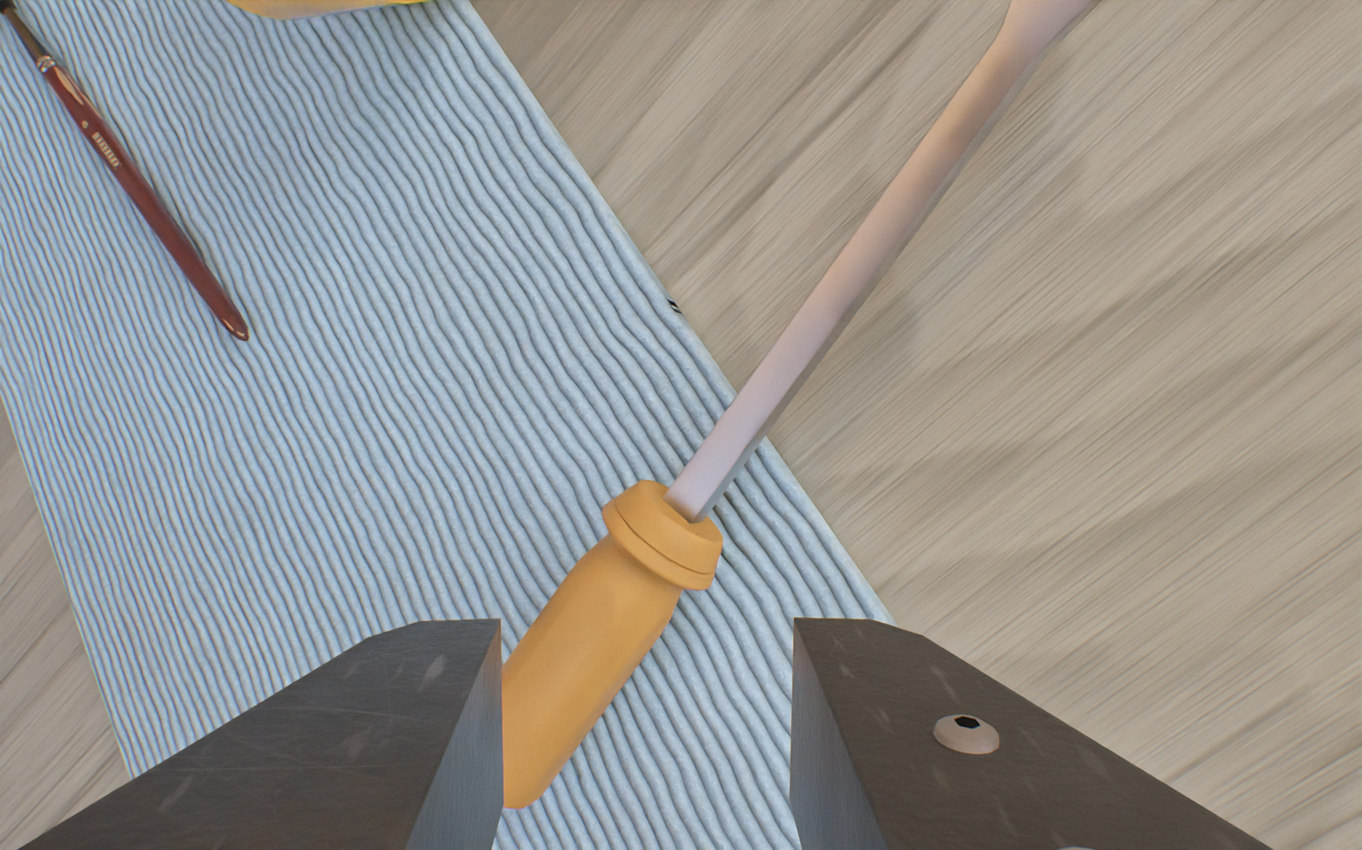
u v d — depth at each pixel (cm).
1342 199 15.1
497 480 21.7
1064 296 16.9
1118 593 16.1
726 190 20.2
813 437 18.8
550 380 21.3
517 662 18.1
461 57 23.4
